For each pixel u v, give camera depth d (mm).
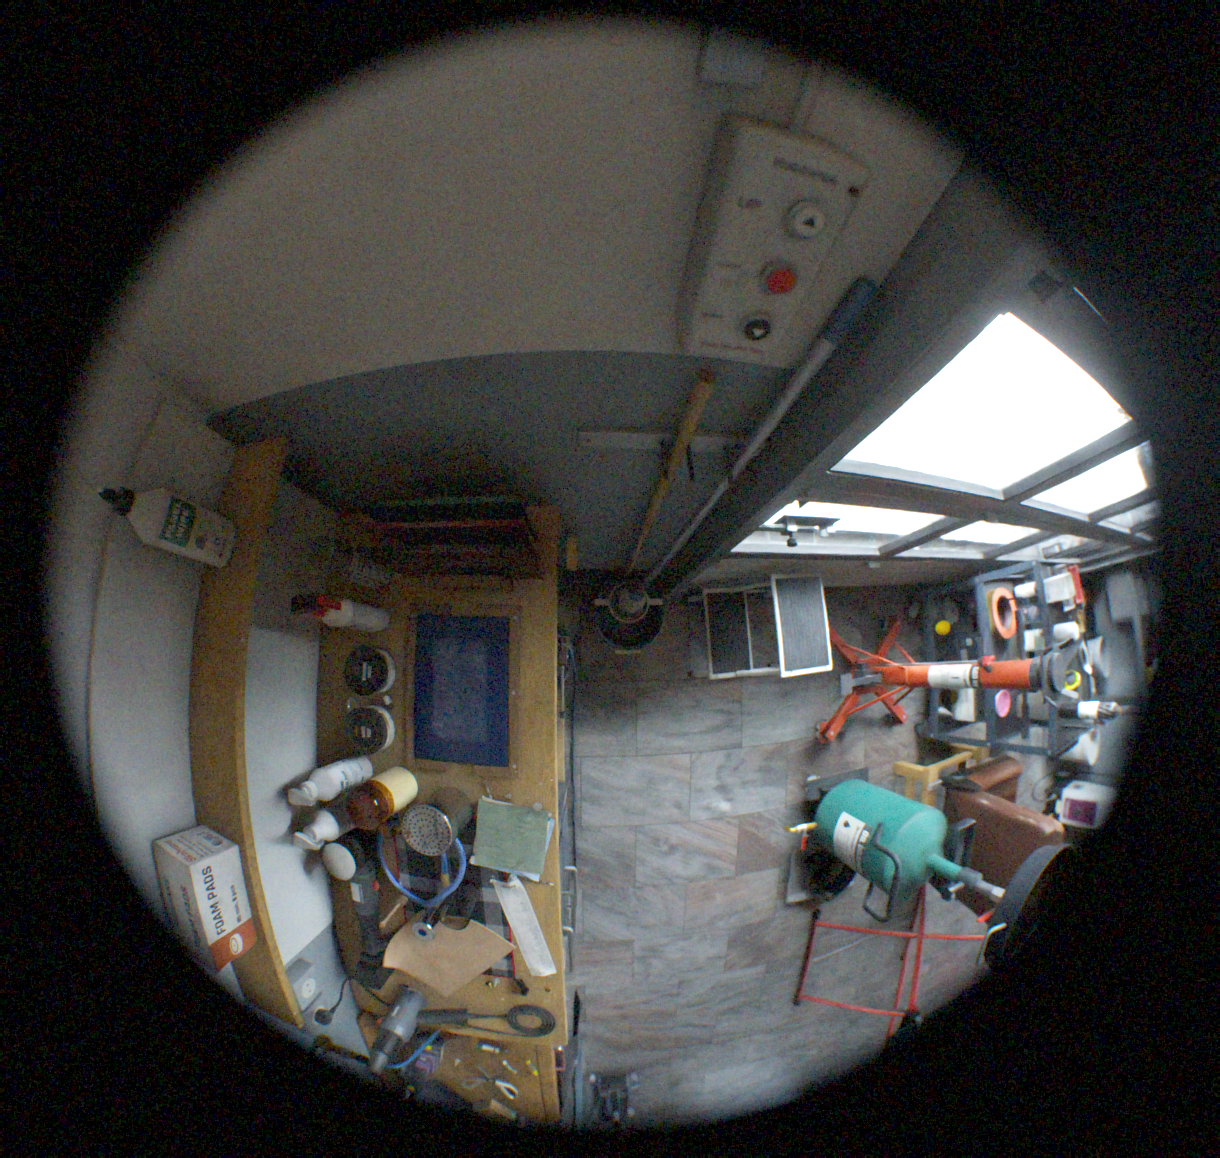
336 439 517
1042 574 830
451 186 182
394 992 459
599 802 1410
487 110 126
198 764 302
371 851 546
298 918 400
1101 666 1122
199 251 146
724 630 1375
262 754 459
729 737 1490
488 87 109
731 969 1159
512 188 193
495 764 627
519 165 173
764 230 177
